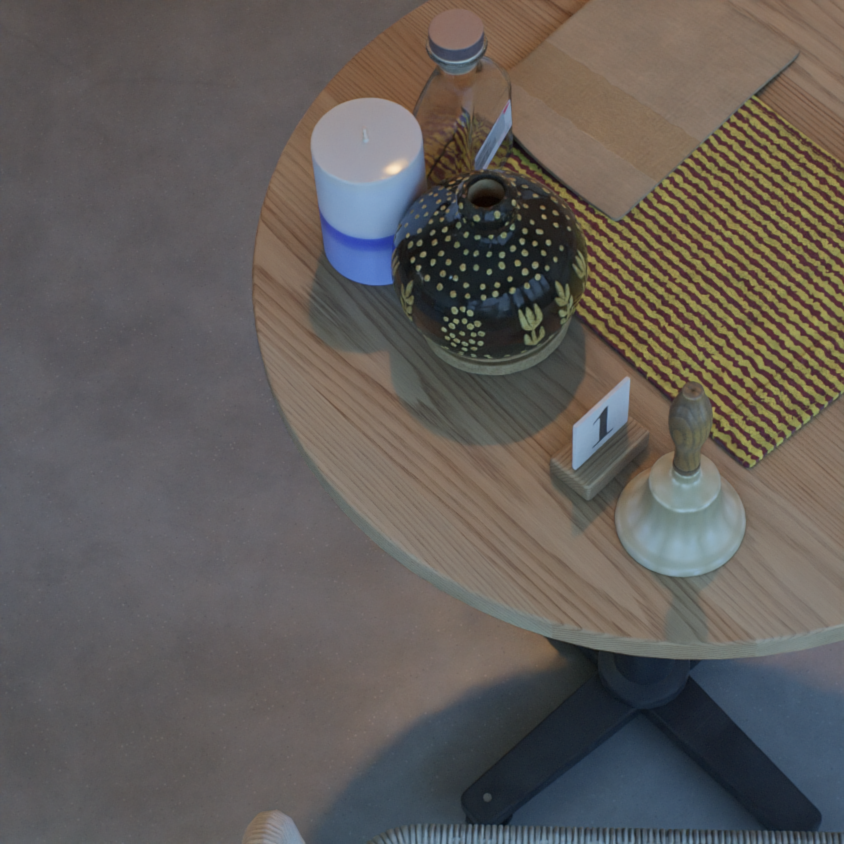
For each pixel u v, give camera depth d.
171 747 2.037
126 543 2.160
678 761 2.002
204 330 2.297
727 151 1.446
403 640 2.085
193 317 2.307
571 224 1.313
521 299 1.285
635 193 1.427
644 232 1.413
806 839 1.489
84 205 2.398
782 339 1.361
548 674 2.057
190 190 2.401
